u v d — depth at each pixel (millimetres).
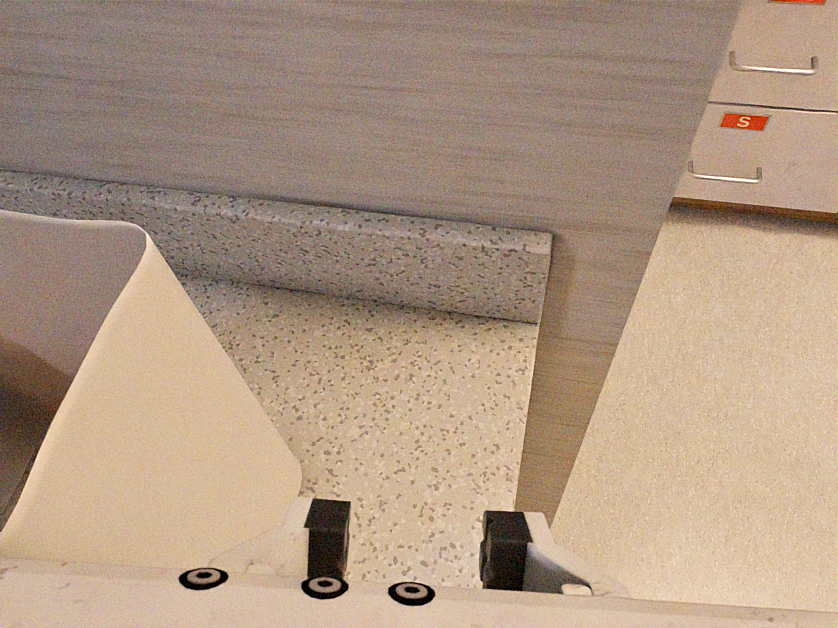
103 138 360
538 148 299
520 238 341
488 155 310
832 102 1171
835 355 1336
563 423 543
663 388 1331
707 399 1311
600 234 339
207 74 304
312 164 341
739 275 1450
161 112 332
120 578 114
